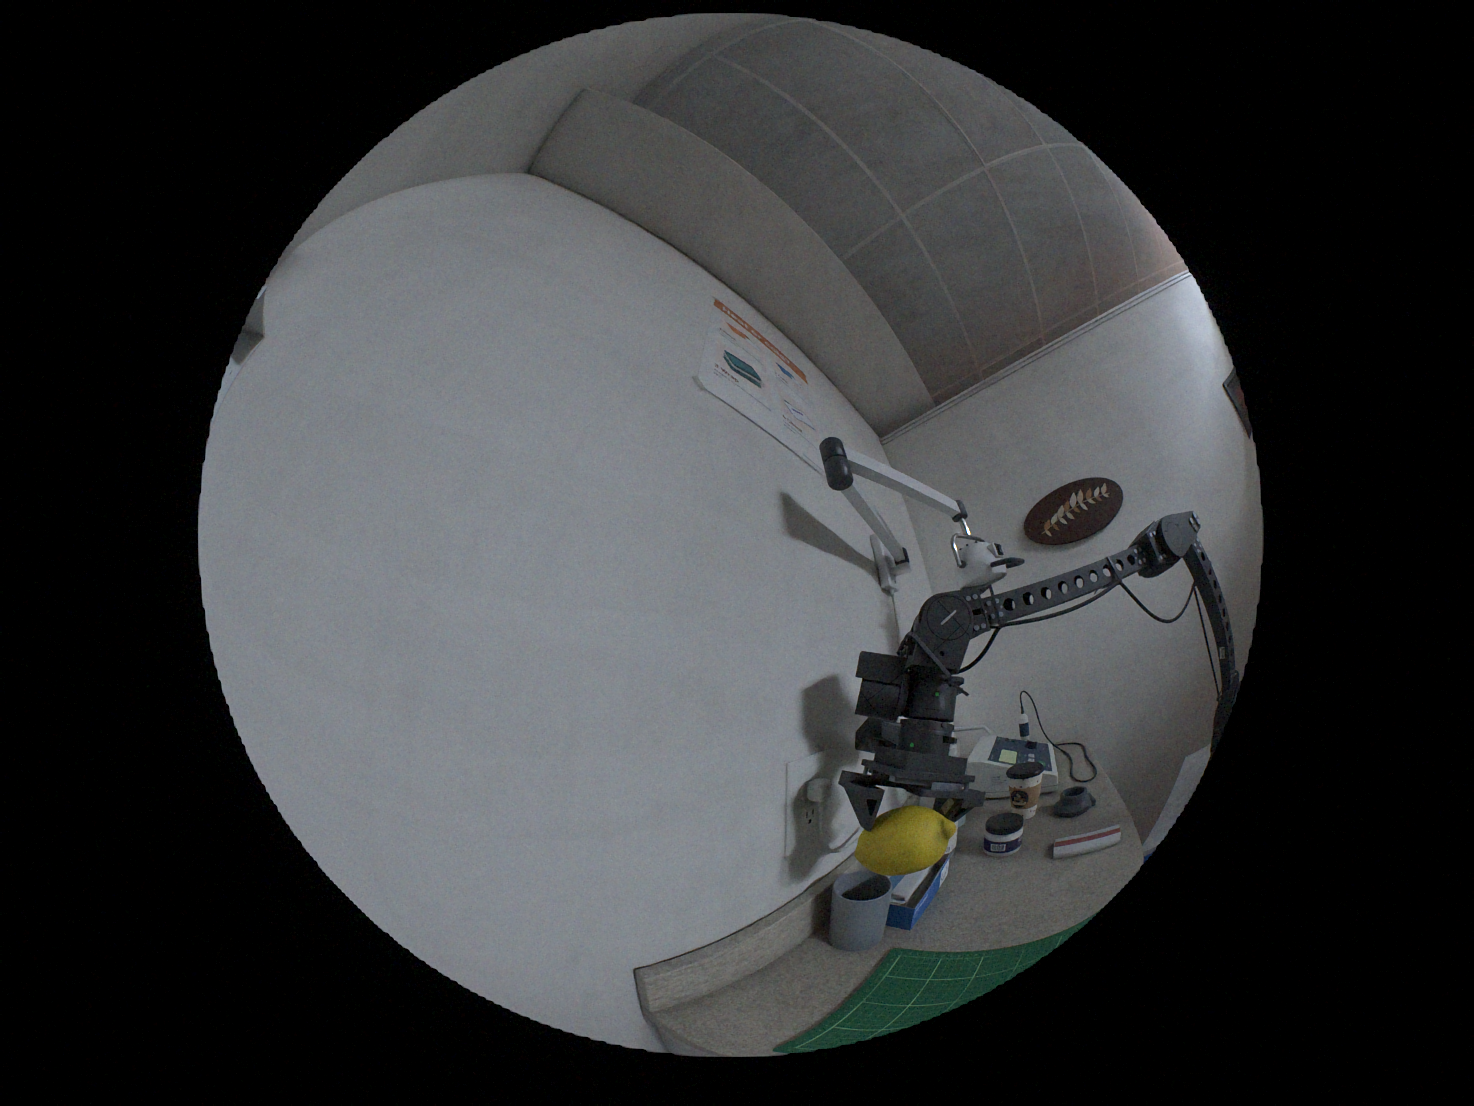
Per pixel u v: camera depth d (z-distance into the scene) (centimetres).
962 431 111.7
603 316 35.1
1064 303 78.1
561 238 35.6
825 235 93.4
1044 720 52.8
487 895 5.7
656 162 45.5
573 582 21.0
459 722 11.6
